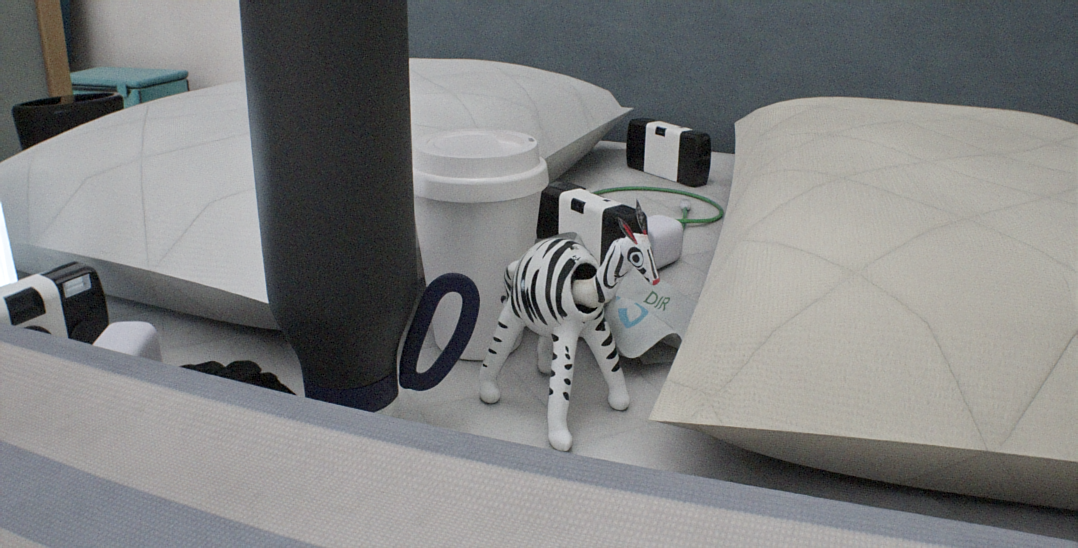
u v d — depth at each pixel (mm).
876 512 264
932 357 341
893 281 368
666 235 651
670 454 424
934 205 433
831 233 415
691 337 403
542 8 1080
